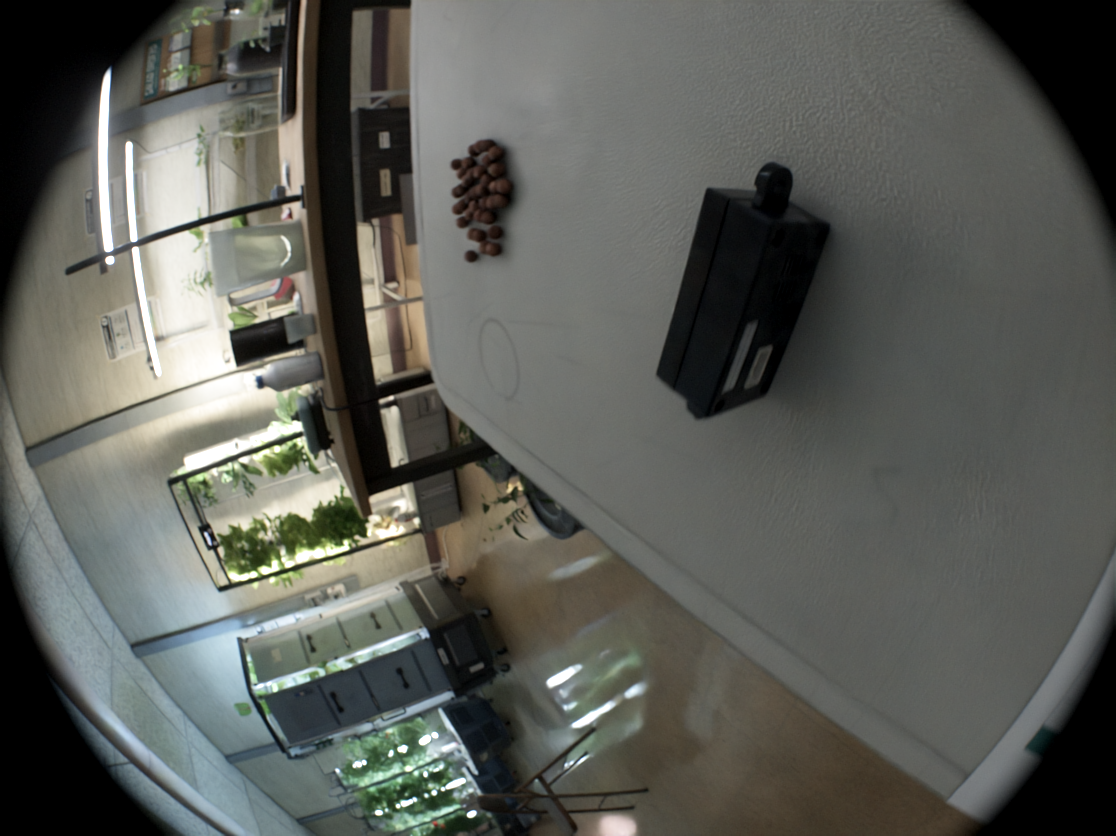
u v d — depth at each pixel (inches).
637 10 7.10
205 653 125.28
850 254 5.90
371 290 119.99
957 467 5.30
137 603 106.50
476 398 17.98
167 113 71.57
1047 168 3.12
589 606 83.44
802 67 5.30
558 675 106.76
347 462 39.49
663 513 10.94
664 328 9.40
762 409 8.00
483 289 15.24
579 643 91.56
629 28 7.44
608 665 84.12
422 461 45.60
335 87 28.55
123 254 79.98
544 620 102.91
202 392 103.57
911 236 5.06
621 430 11.41
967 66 3.39
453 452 46.95
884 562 6.57
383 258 120.92
